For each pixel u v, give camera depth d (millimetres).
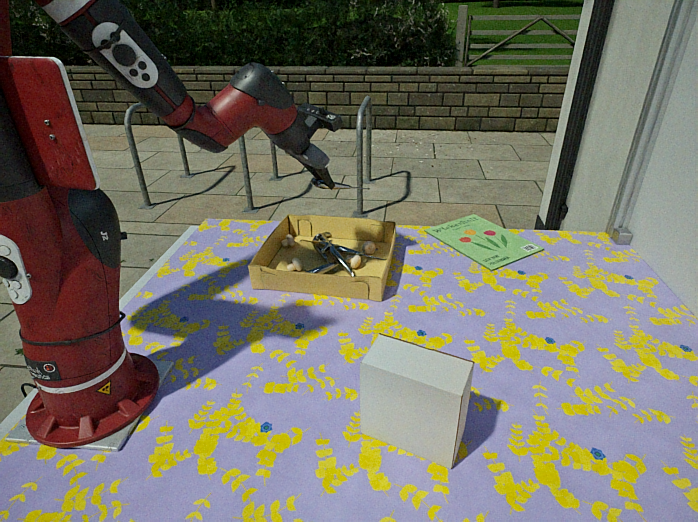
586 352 885
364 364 647
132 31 682
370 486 646
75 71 5972
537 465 672
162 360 880
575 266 1170
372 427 705
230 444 710
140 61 698
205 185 4131
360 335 938
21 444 715
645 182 1201
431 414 632
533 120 5581
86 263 650
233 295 1073
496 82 5415
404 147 5128
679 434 716
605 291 1069
